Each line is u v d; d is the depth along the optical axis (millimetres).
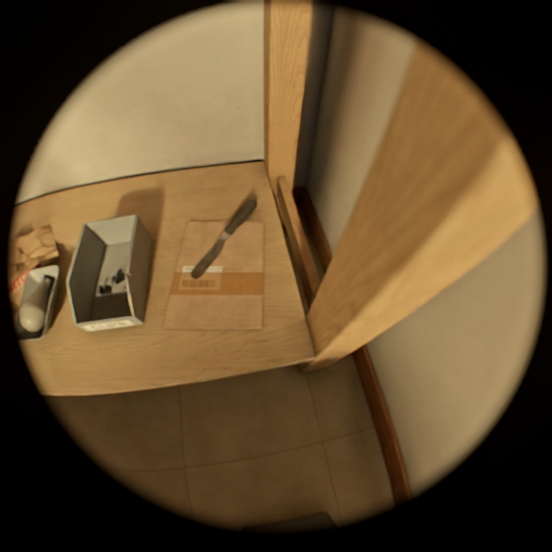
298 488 432
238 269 447
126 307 397
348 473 448
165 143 569
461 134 80
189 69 440
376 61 316
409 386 372
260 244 480
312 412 514
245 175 598
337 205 563
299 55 375
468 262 144
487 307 220
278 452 469
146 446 458
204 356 365
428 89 89
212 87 483
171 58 413
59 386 321
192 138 575
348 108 431
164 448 460
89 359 350
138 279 393
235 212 529
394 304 190
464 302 250
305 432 492
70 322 380
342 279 223
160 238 483
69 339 364
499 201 89
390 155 126
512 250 185
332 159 548
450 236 107
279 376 554
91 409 485
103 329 376
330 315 274
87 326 350
